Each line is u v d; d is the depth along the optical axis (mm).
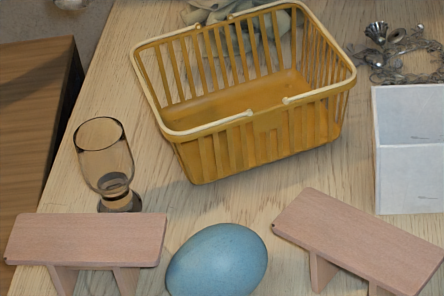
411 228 666
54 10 1279
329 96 692
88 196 740
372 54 825
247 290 610
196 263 601
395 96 687
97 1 1259
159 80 851
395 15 884
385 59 820
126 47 901
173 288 610
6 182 1003
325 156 740
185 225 700
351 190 706
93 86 858
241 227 619
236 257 599
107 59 890
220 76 843
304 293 633
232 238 606
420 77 797
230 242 603
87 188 748
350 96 795
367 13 893
